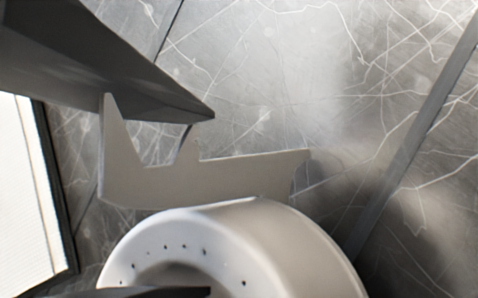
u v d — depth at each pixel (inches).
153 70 5.42
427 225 6.17
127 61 5.20
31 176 9.27
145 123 8.57
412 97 6.42
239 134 7.63
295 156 6.79
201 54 8.14
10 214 9.37
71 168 9.35
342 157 6.79
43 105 9.92
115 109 5.03
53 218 9.00
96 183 8.96
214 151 7.82
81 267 8.96
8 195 9.45
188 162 5.57
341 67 6.93
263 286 5.05
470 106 6.07
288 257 5.24
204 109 5.84
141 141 8.58
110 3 9.29
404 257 6.26
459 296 5.91
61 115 9.63
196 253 5.48
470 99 6.08
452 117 6.16
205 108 5.85
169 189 5.36
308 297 5.02
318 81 7.08
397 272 6.29
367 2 6.84
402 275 6.25
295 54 7.30
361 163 6.66
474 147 6.00
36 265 8.93
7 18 4.39
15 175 9.43
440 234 6.09
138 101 5.46
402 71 6.51
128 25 9.01
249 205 5.95
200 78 8.10
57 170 9.53
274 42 7.50
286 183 6.61
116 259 6.04
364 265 6.50
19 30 4.45
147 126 8.54
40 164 9.30
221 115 7.83
